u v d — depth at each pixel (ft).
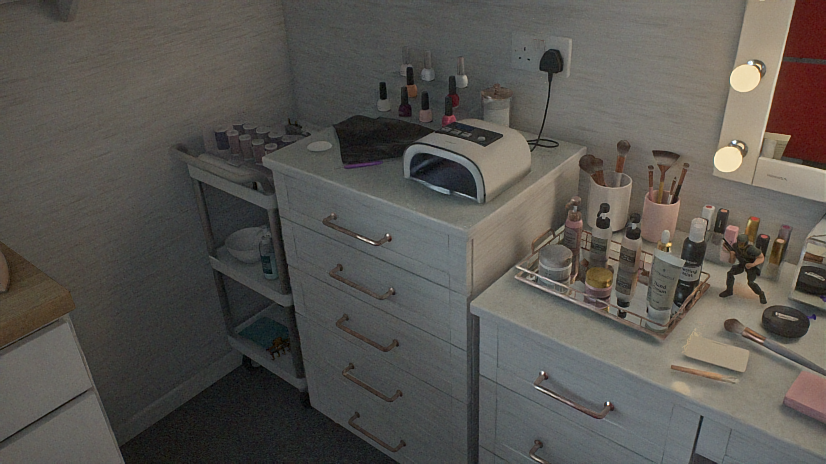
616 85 4.636
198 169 5.928
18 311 3.472
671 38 4.264
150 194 6.019
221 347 7.229
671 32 4.249
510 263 4.645
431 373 4.913
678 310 3.786
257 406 6.897
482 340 4.290
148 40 5.579
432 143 4.311
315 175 4.763
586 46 4.659
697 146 4.447
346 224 4.841
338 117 6.668
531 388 4.180
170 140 6.014
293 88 6.936
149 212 6.065
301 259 5.421
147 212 6.049
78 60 5.192
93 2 5.150
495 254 4.434
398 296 4.798
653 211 4.491
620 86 4.620
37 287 3.656
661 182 4.566
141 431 6.667
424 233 4.321
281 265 5.745
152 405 6.699
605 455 4.004
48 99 5.106
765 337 3.632
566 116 4.992
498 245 4.429
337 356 5.708
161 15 5.603
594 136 4.911
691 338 3.729
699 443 3.514
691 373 3.492
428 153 4.620
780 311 3.811
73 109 5.273
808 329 3.721
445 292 4.431
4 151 4.975
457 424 4.970
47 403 3.798
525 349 4.068
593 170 4.588
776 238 4.107
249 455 6.351
